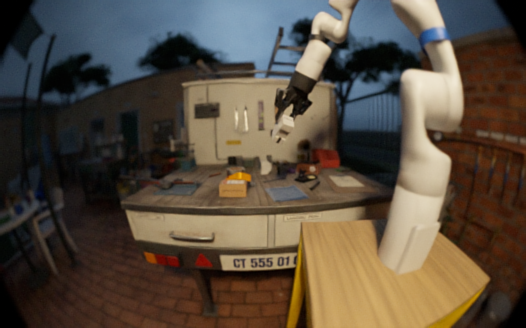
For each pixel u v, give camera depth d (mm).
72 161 3490
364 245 282
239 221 601
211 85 1248
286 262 655
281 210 589
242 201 620
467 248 601
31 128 439
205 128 1324
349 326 127
